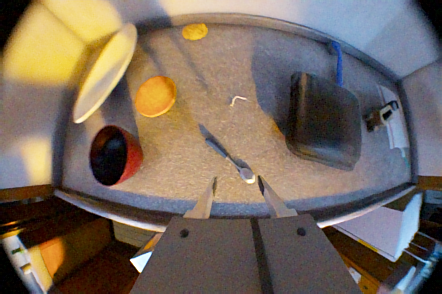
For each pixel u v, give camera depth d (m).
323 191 0.232
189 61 0.262
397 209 0.324
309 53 0.275
